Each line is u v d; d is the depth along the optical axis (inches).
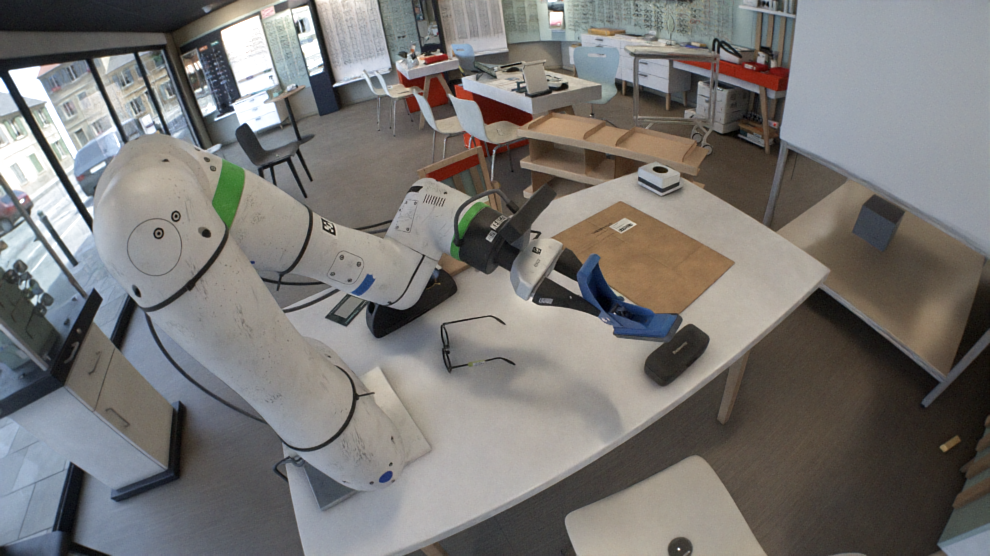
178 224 8.89
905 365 52.88
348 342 38.34
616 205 50.54
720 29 129.76
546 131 80.58
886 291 56.88
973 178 29.87
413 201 25.44
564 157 87.82
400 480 27.03
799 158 121.07
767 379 59.35
